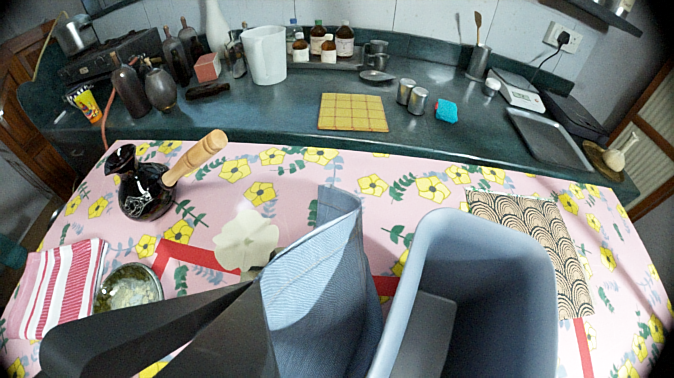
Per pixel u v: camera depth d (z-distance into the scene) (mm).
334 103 633
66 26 587
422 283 241
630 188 445
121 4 769
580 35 572
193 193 354
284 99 666
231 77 796
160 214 313
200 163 242
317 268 151
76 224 301
